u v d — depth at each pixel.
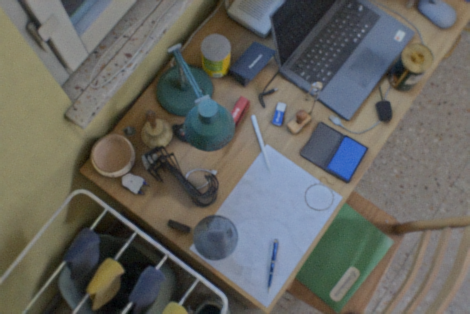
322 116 1.389
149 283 1.101
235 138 1.372
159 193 1.332
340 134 1.372
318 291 1.544
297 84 1.401
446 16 1.430
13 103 0.951
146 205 1.324
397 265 2.014
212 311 1.965
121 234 2.044
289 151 1.363
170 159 1.261
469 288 1.991
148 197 1.329
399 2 1.481
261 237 1.302
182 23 1.396
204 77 1.393
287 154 1.360
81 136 1.282
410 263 2.016
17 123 1.003
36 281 1.637
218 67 1.359
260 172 1.347
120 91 1.318
